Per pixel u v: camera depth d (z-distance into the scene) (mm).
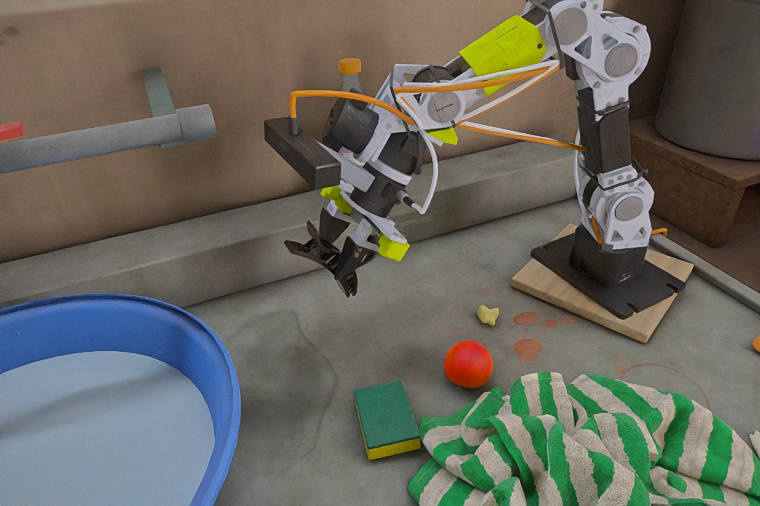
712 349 684
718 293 773
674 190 991
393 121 590
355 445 588
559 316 747
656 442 548
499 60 573
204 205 855
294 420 619
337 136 609
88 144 462
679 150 975
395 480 552
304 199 870
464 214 927
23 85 676
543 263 815
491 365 633
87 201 779
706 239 956
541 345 702
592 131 655
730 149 924
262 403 642
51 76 683
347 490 545
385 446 564
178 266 757
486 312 735
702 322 725
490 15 888
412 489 530
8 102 679
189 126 487
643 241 725
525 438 524
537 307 764
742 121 894
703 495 519
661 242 861
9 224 752
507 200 952
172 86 747
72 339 590
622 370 661
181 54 731
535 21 574
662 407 547
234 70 769
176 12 703
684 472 529
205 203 854
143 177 794
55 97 697
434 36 867
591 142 670
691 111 943
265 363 696
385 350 706
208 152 814
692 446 539
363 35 819
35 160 452
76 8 658
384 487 546
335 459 575
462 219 931
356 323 752
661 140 1015
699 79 913
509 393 639
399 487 545
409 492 533
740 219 1024
